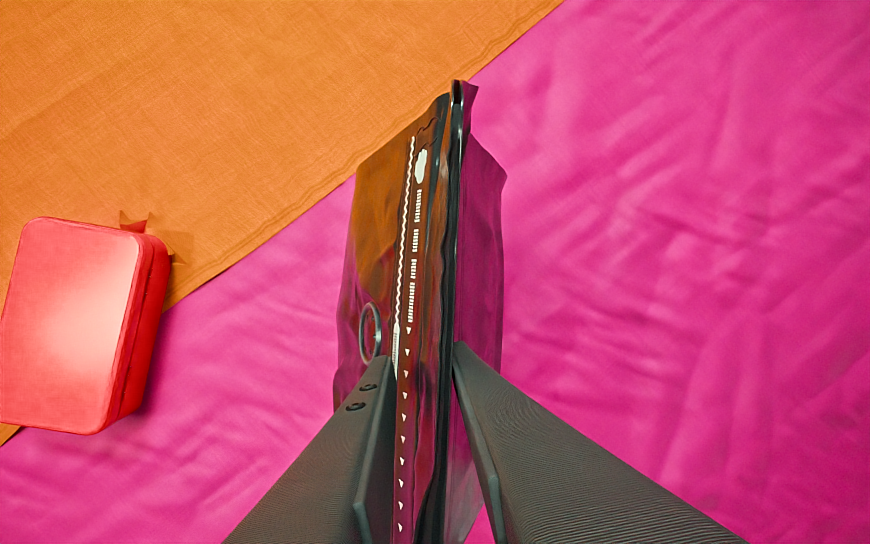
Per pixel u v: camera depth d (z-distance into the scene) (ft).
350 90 1.075
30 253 0.879
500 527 0.175
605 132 1.129
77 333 0.882
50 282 0.881
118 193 1.009
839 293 1.168
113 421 0.910
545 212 1.108
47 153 1.011
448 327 0.306
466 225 0.455
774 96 1.171
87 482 0.997
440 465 0.304
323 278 1.057
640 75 1.142
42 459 0.991
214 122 1.045
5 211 1.000
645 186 1.133
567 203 1.114
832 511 1.145
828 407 1.154
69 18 1.026
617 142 1.130
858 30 1.199
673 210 1.137
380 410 0.266
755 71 1.169
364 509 0.172
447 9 1.102
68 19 1.025
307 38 1.070
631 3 1.147
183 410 1.020
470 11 1.107
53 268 0.882
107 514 0.998
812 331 1.157
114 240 0.893
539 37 1.123
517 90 1.113
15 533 0.981
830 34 1.192
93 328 0.884
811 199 1.170
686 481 1.115
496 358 0.629
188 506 1.013
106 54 1.029
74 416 0.876
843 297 1.168
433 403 0.324
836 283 1.168
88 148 1.018
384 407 0.281
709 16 1.164
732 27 1.168
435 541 0.298
